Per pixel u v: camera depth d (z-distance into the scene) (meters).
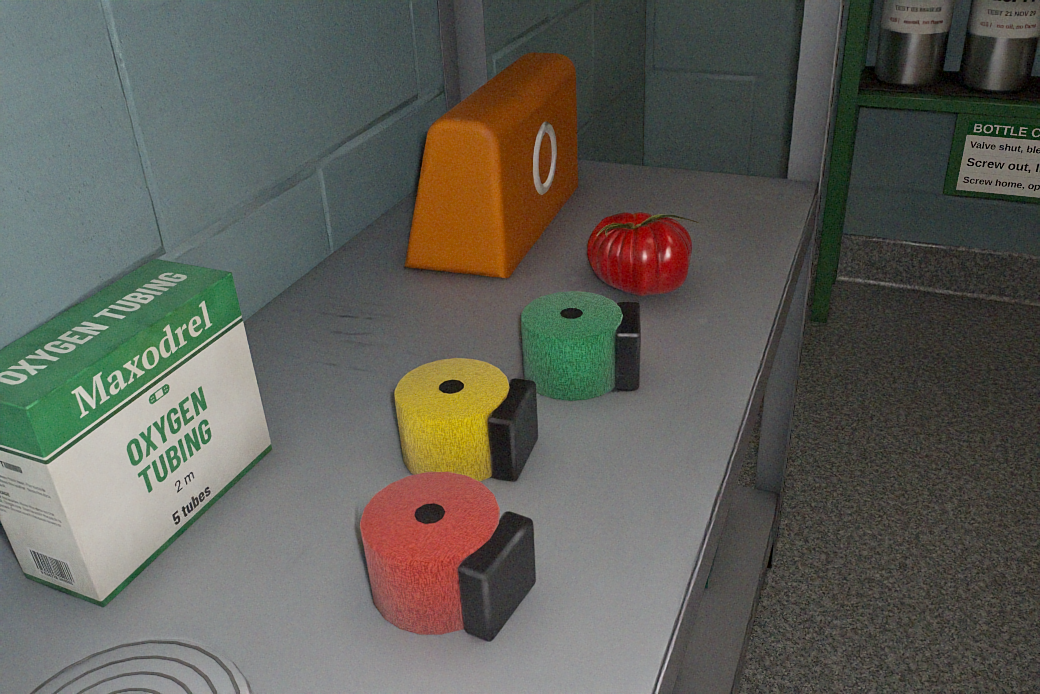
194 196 0.691
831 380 1.585
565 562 0.503
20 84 0.536
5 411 0.429
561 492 0.554
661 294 0.766
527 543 0.464
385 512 0.469
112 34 0.596
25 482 0.454
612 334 0.622
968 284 1.811
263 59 0.741
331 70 0.832
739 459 0.611
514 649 0.453
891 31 1.514
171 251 0.680
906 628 1.111
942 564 1.200
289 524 0.539
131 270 0.644
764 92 1.781
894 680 1.047
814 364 1.631
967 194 1.543
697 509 0.535
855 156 1.777
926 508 1.294
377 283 0.807
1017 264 1.757
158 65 0.636
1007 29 1.437
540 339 0.620
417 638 0.461
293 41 0.774
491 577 0.435
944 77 1.584
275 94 0.762
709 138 1.867
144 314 0.496
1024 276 1.763
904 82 1.533
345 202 0.889
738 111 1.818
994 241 1.758
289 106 0.783
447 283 0.801
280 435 0.617
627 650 0.449
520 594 0.470
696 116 1.854
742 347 0.688
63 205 0.579
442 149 0.754
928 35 1.488
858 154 1.773
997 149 1.490
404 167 0.987
